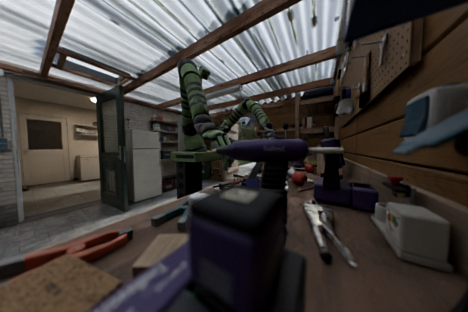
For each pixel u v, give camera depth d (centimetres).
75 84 236.4
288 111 330.0
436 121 20.2
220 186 55.5
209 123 50.4
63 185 405.9
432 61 28.5
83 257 20.8
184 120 93.4
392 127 43.4
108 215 221.6
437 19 27.6
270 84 251.4
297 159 25.0
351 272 19.7
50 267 17.2
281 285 10.1
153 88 276.9
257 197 10.0
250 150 25.6
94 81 244.6
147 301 9.1
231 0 111.6
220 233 7.9
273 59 186.2
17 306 12.9
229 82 236.7
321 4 116.2
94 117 513.6
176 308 8.7
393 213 24.0
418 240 20.8
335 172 40.6
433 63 28.3
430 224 20.1
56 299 13.5
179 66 69.1
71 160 467.5
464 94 18.9
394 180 28.4
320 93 175.8
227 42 156.5
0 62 180.7
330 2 114.9
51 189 366.2
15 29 141.5
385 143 47.7
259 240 7.0
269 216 8.2
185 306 8.8
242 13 119.1
